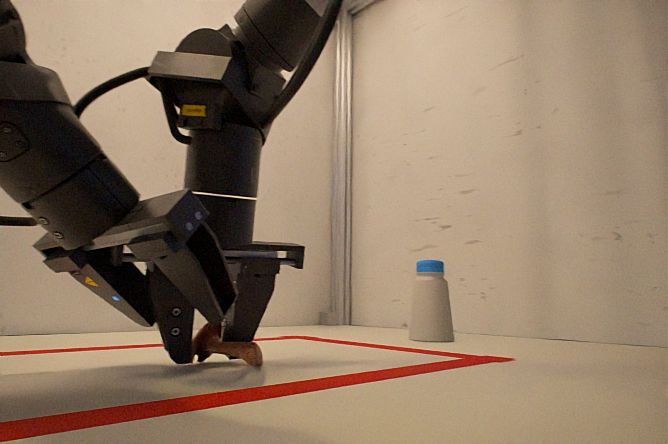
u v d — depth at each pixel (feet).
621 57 2.140
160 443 0.537
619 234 2.050
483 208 2.561
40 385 0.873
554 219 2.284
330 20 0.824
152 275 1.081
